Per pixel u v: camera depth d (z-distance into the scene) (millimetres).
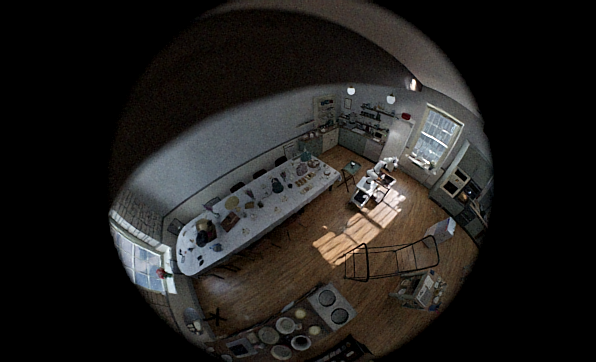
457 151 1541
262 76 195
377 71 388
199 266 1519
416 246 1859
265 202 2413
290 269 2092
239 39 116
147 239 1306
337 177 2786
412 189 2916
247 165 3270
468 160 1101
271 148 3495
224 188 3155
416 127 2413
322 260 2151
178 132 153
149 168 1474
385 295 1404
